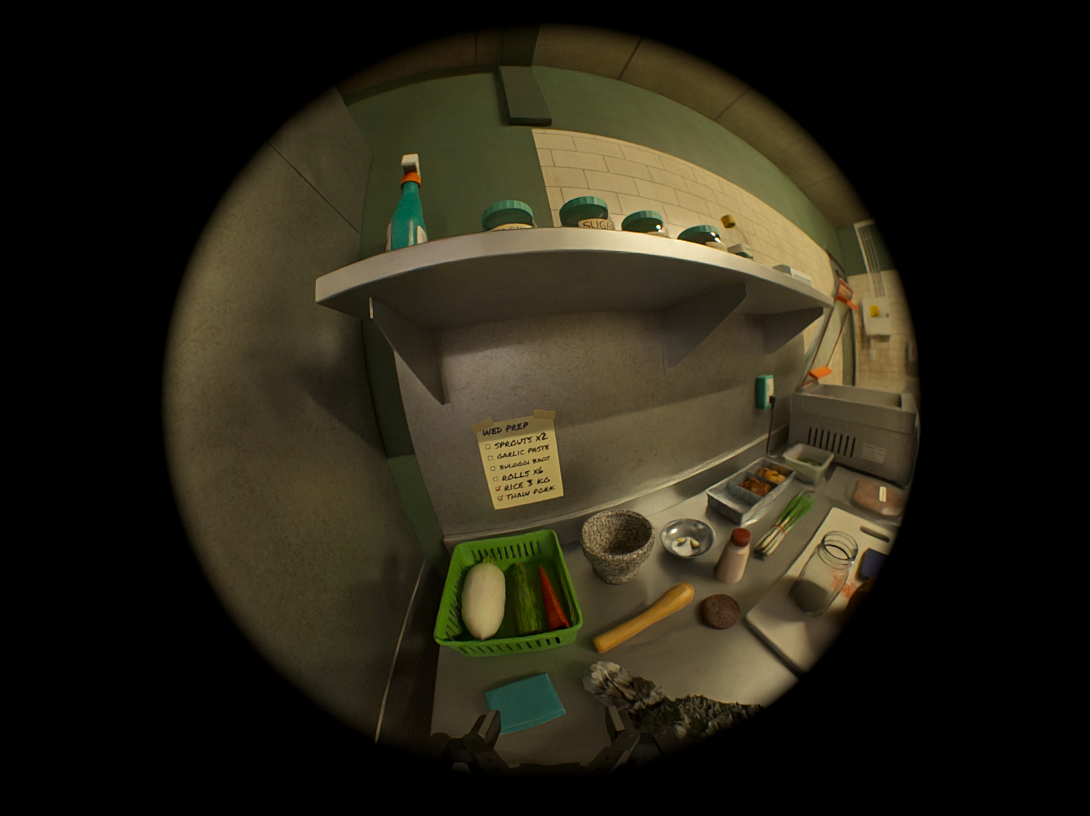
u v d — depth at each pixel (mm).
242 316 109
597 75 331
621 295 345
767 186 526
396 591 293
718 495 520
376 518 326
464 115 323
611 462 514
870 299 655
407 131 304
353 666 115
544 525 487
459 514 468
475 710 134
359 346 370
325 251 241
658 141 420
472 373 436
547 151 386
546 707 135
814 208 654
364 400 373
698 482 559
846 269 841
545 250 176
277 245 137
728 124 409
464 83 283
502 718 119
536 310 390
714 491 515
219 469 75
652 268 227
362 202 320
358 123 251
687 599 254
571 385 473
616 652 217
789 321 460
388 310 218
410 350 280
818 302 297
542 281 249
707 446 569
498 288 250
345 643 130
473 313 338
